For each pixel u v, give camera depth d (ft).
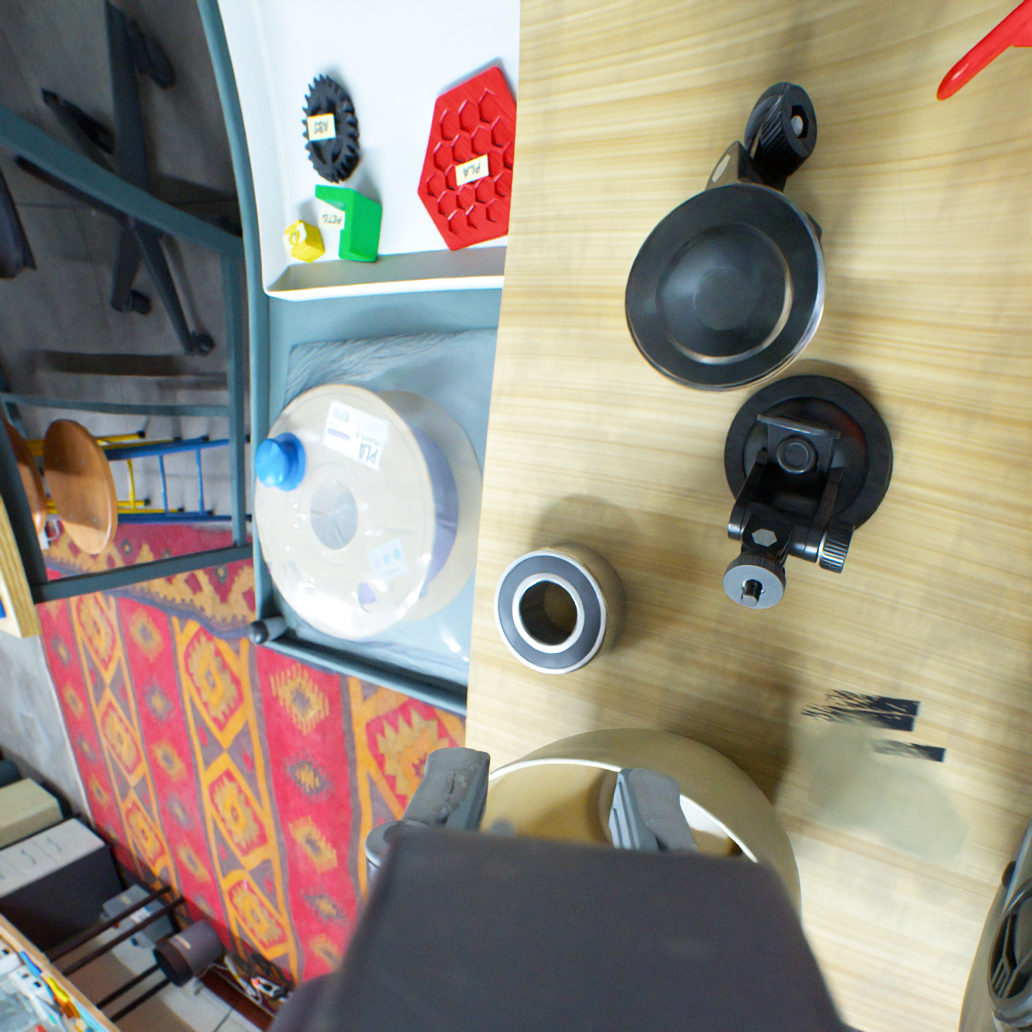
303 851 7.071
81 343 5.715
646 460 0.884
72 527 4.393
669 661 0.994
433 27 1.105
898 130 0.597
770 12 0.612
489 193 1.163
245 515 4.942
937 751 0.846
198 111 4.074
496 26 1.056
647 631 0.992
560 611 1.048
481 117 1.111
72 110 4.381
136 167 4.132
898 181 0.610
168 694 7.331
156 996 9.656
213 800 7.727
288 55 1.258
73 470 4.089
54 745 10.421
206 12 1.271
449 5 1.081
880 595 0.808
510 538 1.037
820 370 0.726
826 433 0.607
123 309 5.235
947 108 0.578
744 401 0.788
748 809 0.726
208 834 8.196
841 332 0.695
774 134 0.563
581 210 0.767
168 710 7.478
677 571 0.931
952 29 0.564
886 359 0.684
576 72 0.705
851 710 0.887
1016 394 0.635
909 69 0.581
